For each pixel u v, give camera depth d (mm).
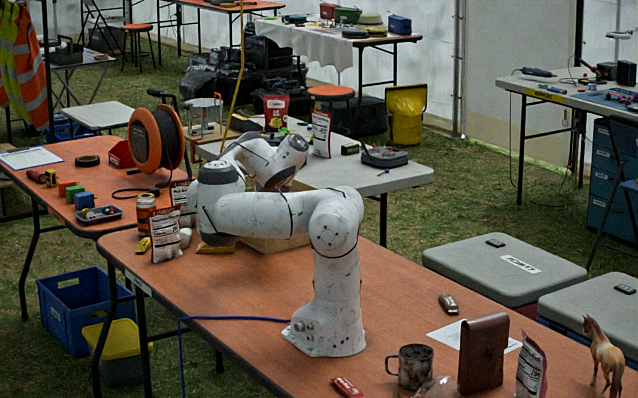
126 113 6209
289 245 3143
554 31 6295
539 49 6443
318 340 2439
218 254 3103
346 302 2416
